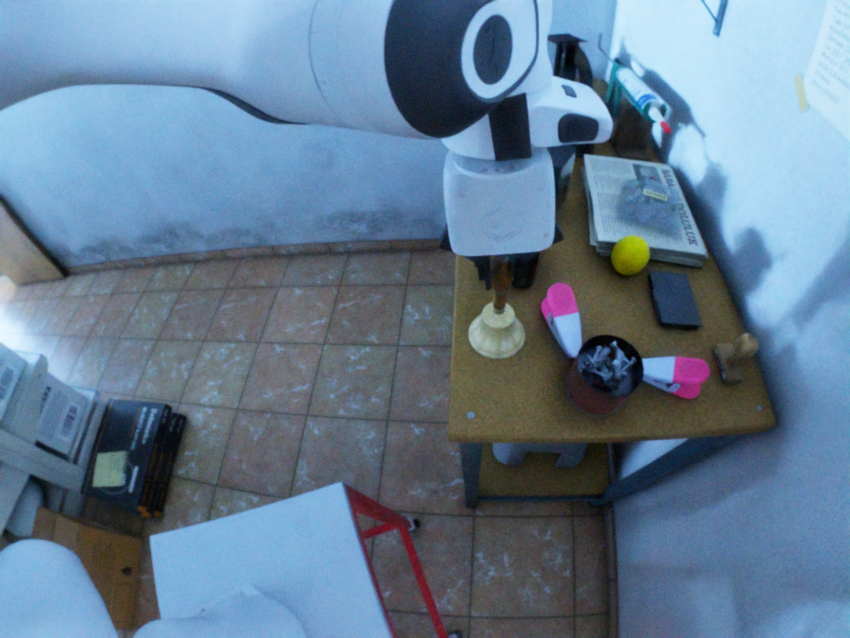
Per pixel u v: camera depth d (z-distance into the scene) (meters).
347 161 1.479
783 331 0.430
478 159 0.289
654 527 0.792
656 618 0.679
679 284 0.552
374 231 1.814
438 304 1.690
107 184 1.531
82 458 1.274
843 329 0.312
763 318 0.477
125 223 1.778
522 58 0.161
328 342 1.624
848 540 0.248
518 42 0.152
